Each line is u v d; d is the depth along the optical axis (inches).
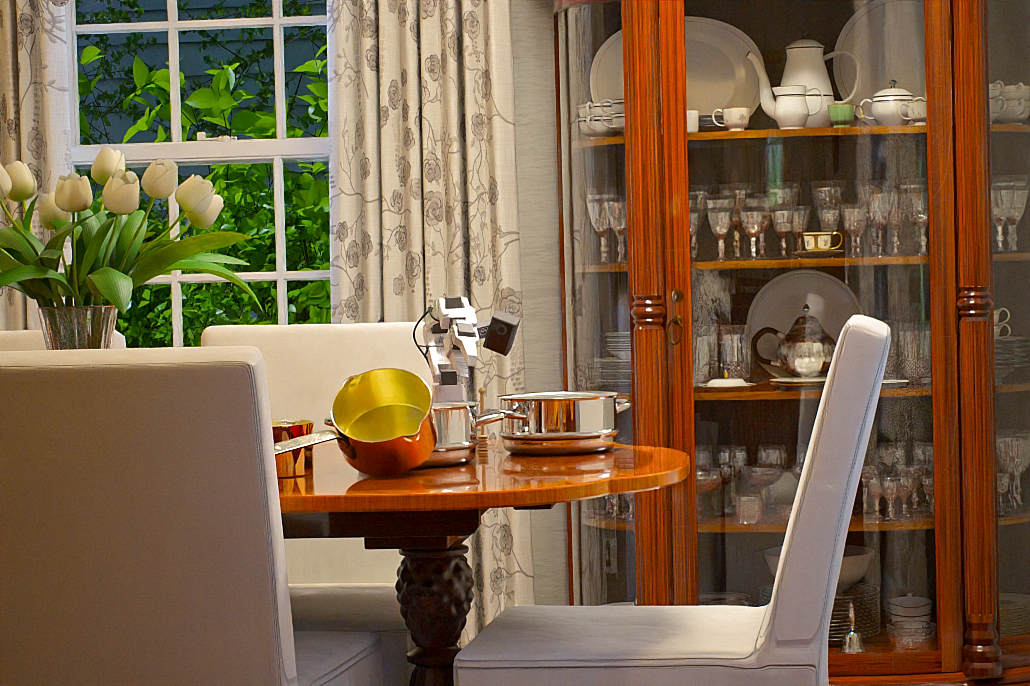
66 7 226.86
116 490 130.19
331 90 216.21
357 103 216.67
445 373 166.80
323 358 182.12
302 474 147.10
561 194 215.88
